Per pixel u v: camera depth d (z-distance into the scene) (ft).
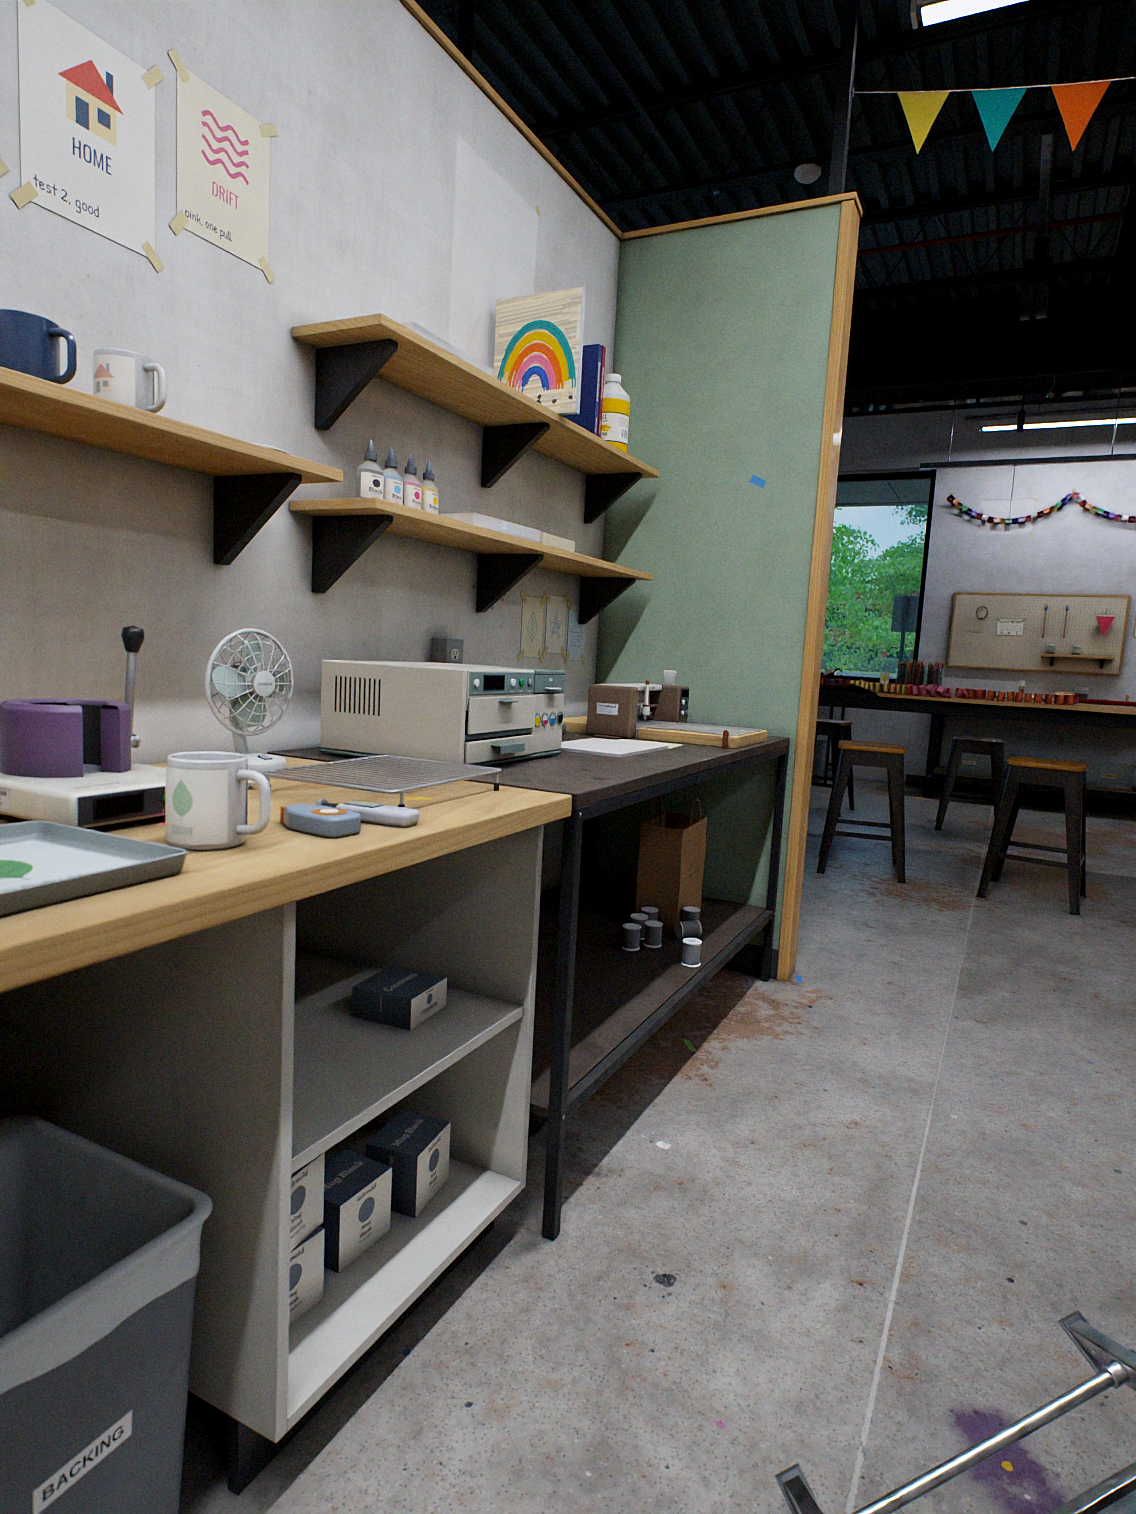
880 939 11.061
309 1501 3.464
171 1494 3.135
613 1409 3.962
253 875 2.786
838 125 8.596
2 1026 3.939
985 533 24.565
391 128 6.232
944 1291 4.832
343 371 5.711
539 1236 5.104
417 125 6.473
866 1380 4.199
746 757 7.717
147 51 4.561
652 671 9.827
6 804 3.289
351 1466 3.620
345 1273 4.181
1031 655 24.227
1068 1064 7.765
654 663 9.809
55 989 3.738
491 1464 3.662
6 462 4.145
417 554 6.982
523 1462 3.679
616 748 6.892
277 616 5.742
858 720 26.513
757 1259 5.009
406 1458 3.669
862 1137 6.372
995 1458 3.819
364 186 6.053
